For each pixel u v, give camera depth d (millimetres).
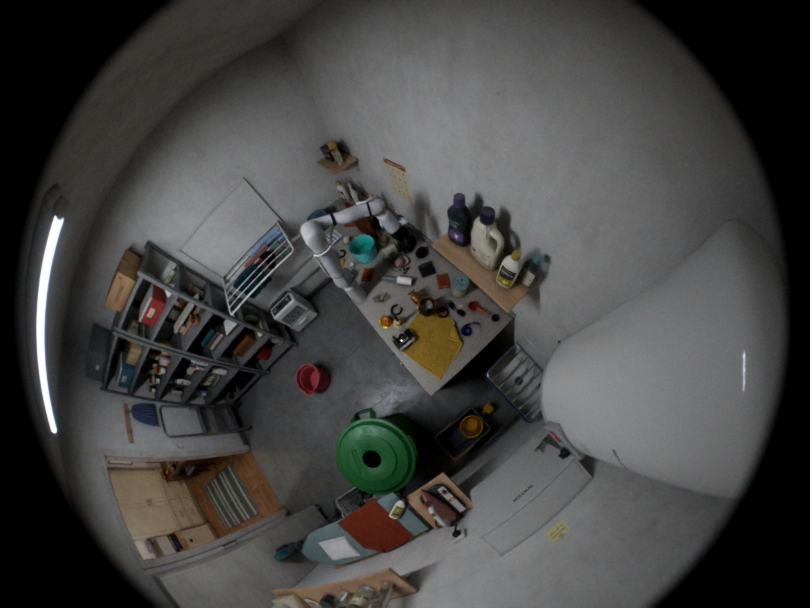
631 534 145
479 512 661
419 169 985
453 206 794
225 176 1101
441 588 403
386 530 971
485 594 280
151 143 491
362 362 2308
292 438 2139
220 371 1940
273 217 1653
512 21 155
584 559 194
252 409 2353
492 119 468
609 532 214
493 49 259
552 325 974
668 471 100
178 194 898
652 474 137
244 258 1603
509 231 812
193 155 806
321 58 632
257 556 728
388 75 557
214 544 703
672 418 117
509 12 134
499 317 1305
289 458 2056
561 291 767
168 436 1168
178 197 911
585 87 195
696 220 154
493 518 558
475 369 2064
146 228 817
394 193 1439
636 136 184
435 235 1433
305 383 2218
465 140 620
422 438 1930
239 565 540
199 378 1649
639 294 288
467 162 704
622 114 176
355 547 935
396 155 1032
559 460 590
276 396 2355
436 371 1272
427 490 1026
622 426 222
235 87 661
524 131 424
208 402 1962
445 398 2026
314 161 1525
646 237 314
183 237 1128
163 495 1326
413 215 1474
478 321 1324
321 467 1972
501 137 500
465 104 485
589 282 600
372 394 2171
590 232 479
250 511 1811
